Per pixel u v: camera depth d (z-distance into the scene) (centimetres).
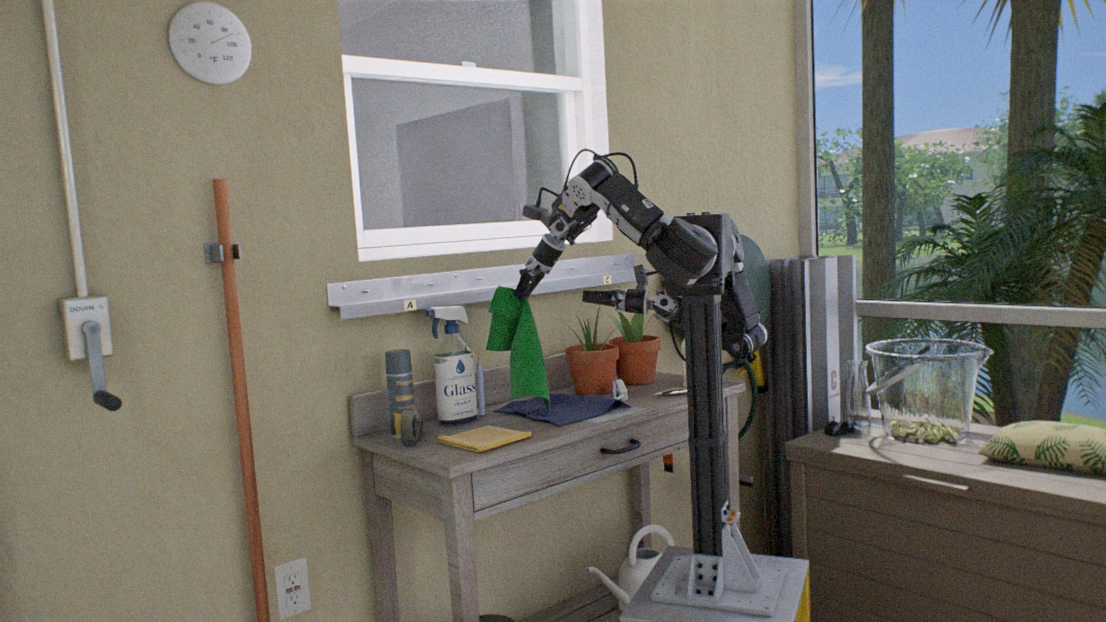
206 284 160.4
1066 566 189.5
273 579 172.1
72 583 147.4
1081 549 186.7
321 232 175.6
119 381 151.0
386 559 182.8
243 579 167.9
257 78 165.2
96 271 147.7
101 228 147.9
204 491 162.0
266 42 166.0
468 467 155.4
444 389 183.6
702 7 254.7
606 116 230.1
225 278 158.5
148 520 155.4
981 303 253.8
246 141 164.3
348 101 188.5
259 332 167.8
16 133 138.8
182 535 159.6
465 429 180.9
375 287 184.3
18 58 138.5
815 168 290.8
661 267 145.6
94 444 148.8
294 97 170.4
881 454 224.4
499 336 184.3
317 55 173.2
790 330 272.8
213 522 163.4
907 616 220.4
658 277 247.0
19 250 139.9
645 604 164.3
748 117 272.7
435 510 161.6
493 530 209.9
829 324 267.2
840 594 235.1
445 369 183.1
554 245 174.7
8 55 137.6
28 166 140.2
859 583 230.1
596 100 232.3
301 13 170.5
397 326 188.8
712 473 165.8
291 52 169.5
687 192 254.0
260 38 165.2
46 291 142.8
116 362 150.5
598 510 234.6
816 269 265.0
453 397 184.1
